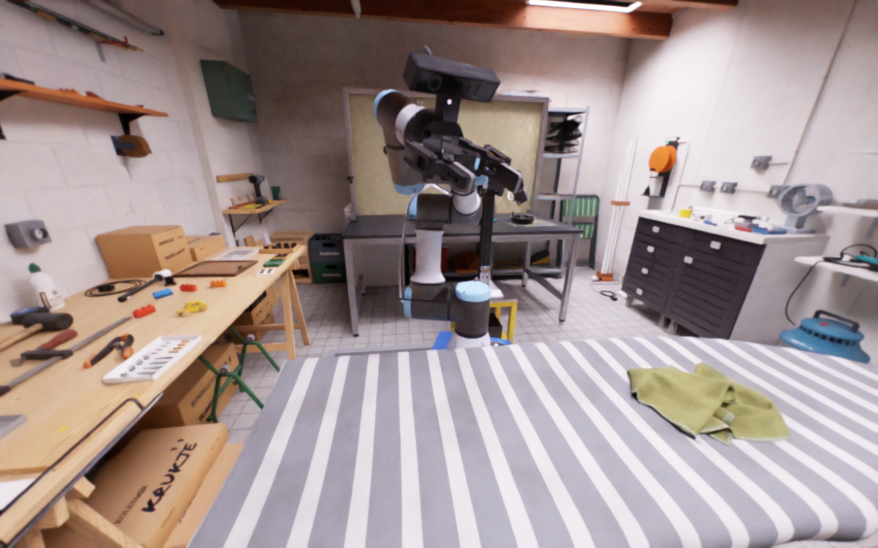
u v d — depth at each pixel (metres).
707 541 0.338
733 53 2.292
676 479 0.395
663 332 2.516
